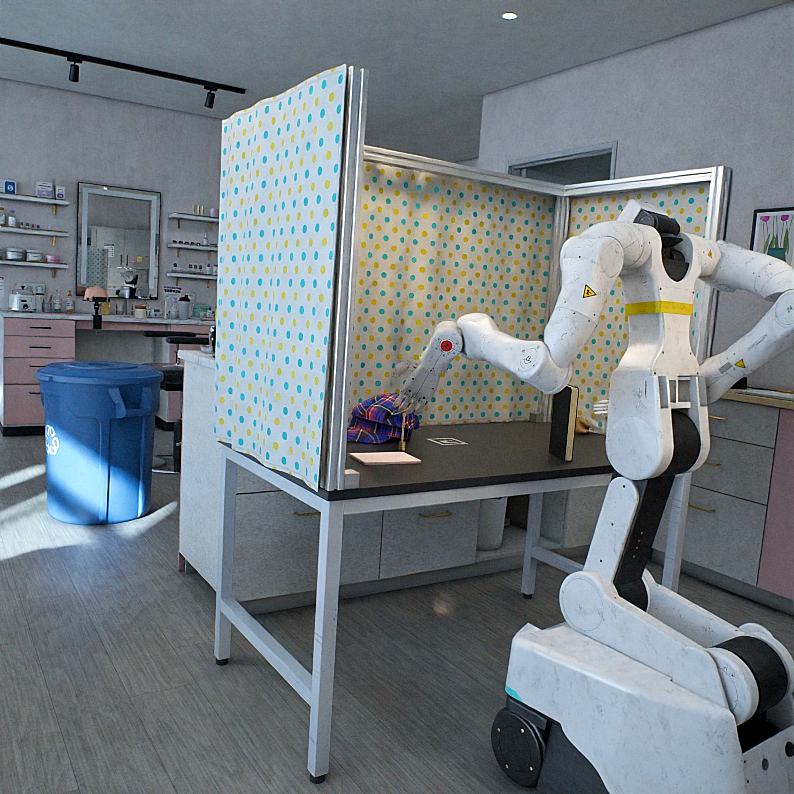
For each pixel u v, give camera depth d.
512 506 3.680
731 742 1.458
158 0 3.788
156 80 5.265
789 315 1.622
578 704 1.629
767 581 3.009
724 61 3.585
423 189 2.540
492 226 2.712
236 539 2.528
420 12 3.736
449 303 2.665
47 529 3.440
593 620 1.786
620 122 4.130
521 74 4.612
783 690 1.556
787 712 1.622
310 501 1.746
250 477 2.524
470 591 3.039
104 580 2.892
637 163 4.036
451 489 1.856
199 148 6.265
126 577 2.938
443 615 2.783
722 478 3.179
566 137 4.479
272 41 4.307
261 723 1.995
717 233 2.282
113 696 2.074
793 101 3.301
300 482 1.766
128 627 2.506
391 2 3.635
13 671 2.166
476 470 1.966
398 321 2.556
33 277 5.728
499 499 3.227
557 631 1.804
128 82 5.359
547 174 5.088
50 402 3.489
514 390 2.880
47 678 2.142
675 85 3.824
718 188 2.269
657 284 1.661
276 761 1.834
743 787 1.447
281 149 1.794
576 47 4.076
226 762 1.816
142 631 2.484
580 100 4.379
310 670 2.302
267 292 1.874
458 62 4.467
